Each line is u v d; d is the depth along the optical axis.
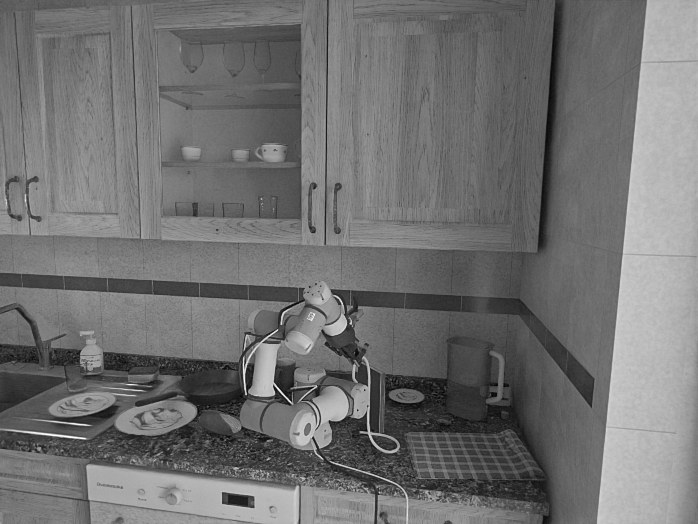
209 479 1.224
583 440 0.922
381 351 1.741
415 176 1.317
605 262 0.845
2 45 1.480
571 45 1.122
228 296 1.816
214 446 1.300
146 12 1.387
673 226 0.752
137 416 1.410
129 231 1.488
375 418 1.400
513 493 1.112
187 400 1.597
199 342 1.864
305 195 1.376
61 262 1.924
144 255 1.856
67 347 1.971
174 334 1.878
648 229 0.759
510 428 1.440
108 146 1.468
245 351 1.061
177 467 1.231
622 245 0.773
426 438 1.352
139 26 1.396
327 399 1.163
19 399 1.822
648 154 0.745
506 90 1.250
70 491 1.336
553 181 1.238
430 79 1.277
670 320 0.770
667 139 0.737
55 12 1.436
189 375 1.702
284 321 1.063
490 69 1.248
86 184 1.493
